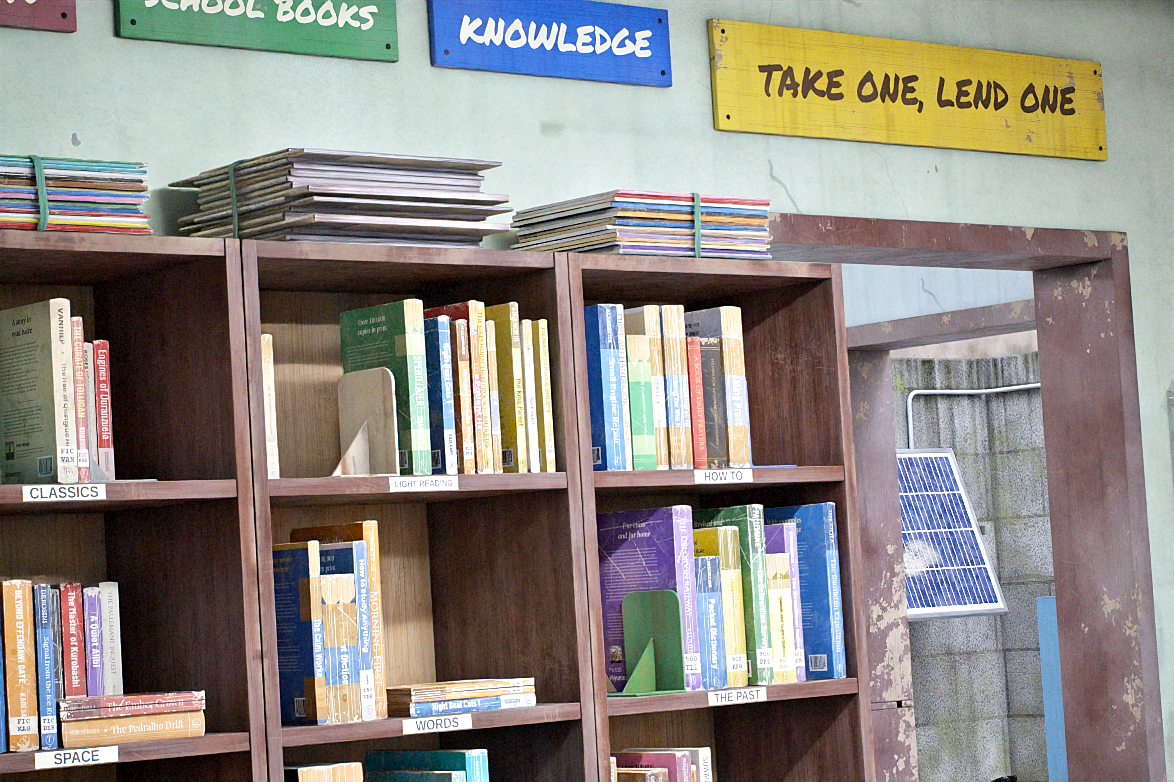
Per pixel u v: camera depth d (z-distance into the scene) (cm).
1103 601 473.3
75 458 313.8
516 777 364.1
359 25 377.3
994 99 456.4
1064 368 479.6
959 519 886.8
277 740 325.7
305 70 372.8
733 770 404.1
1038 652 926.8
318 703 331.3
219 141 363.3
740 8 424.3
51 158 317.3
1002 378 938.3
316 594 332.6
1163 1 488.7
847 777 387.4
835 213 433.1
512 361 355.2
